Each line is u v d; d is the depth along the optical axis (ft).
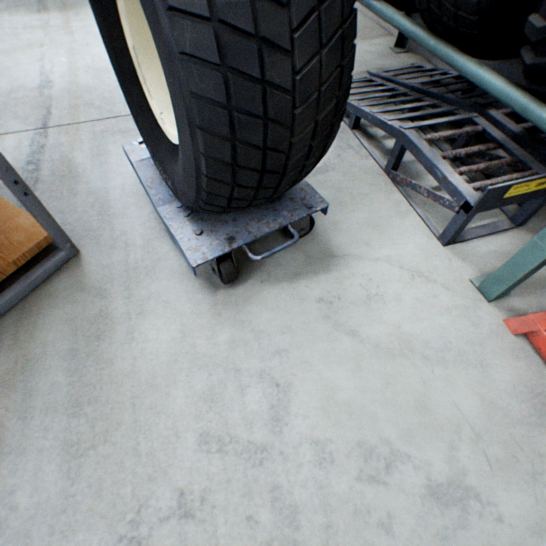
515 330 1.945
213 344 1.866
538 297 2.122
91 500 1.430
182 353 1.828
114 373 1.750
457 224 2.162
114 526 1.382
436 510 1.452
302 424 1.638
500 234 2.435
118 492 1.449
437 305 2.062
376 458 1.561
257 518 1.413
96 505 1.420
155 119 1.878
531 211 2.330
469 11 1.946
